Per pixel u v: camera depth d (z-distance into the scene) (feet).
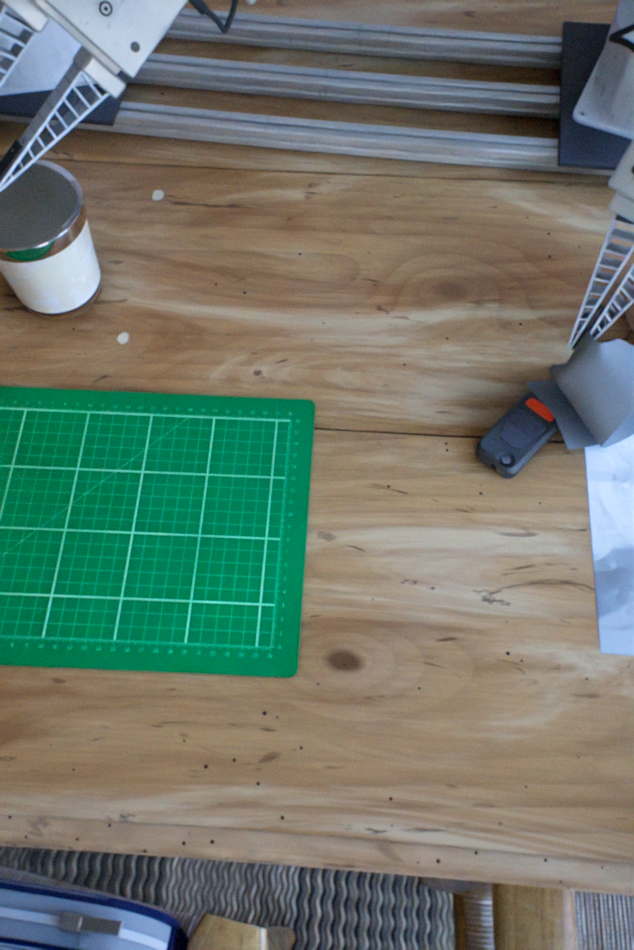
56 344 2.384
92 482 2.189
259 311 2.426
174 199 2.608
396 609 2.040
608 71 2.512
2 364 2.357
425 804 1.854
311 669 1.981
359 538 2.120
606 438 2.089
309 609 2.043
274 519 2.138
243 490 2.174
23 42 1.786
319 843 1.831
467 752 1.899
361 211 2.580
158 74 2.777
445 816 1.843
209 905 4.009
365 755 1.898
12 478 2.197
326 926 3.970
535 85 2.697
